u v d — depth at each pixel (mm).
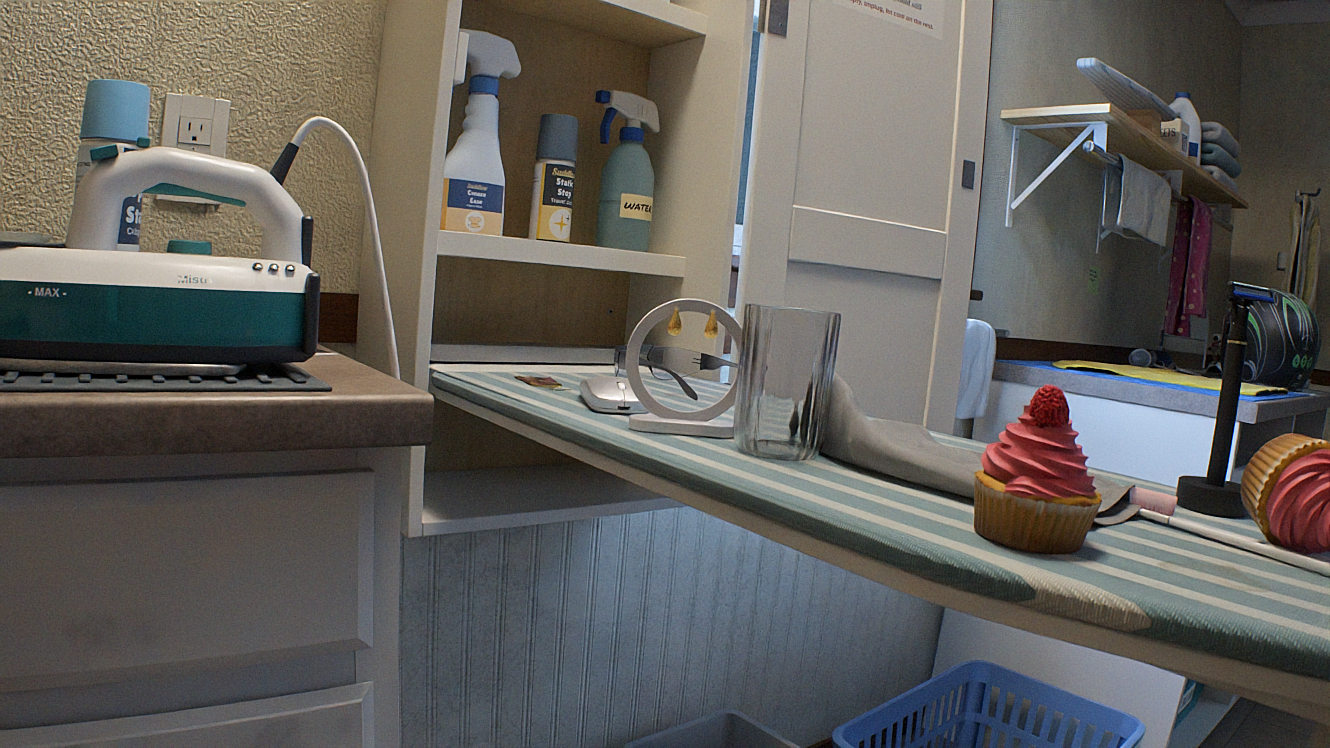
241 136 814
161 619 500
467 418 1026
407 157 803
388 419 562
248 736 546
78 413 434
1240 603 304
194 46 766
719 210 1002
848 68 1027
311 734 577
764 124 978
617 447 565
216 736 531
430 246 766
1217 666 290
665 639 1303
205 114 782
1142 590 319
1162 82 2308
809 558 1499
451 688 1071
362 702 603
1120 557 367
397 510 622
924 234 1113
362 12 871
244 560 533
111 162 497
